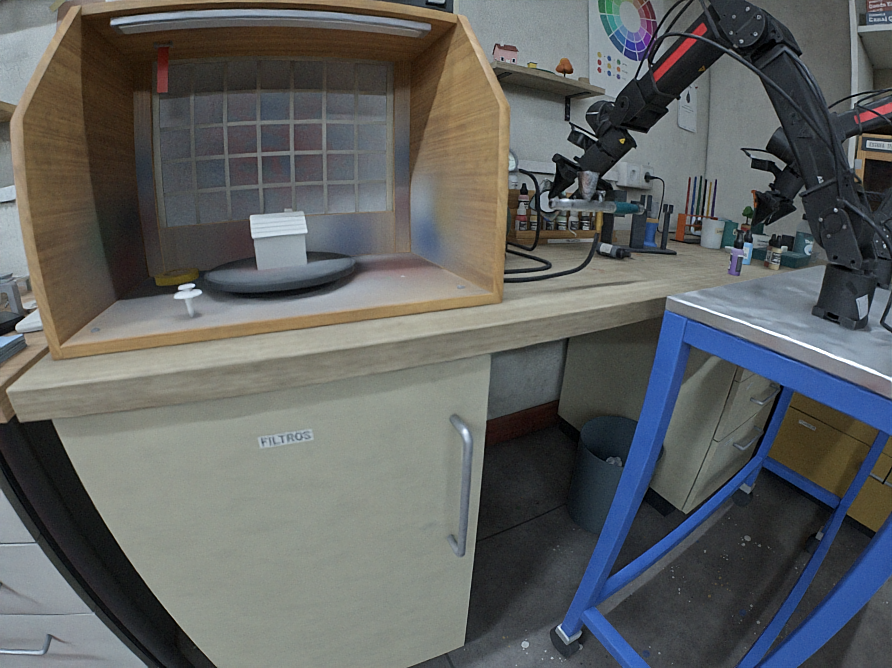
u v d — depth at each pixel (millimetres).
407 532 398
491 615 691
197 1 262
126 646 355
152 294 369
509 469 1178
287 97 479
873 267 263
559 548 866
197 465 272
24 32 415
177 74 401
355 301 354
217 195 480
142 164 409
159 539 272
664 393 379
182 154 440
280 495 315
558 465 1188
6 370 234
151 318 294
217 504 290
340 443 325
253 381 261
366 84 519
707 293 381
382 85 529
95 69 265
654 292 454
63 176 234
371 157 559
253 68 444
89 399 207
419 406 349
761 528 813
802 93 279
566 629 564
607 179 1165
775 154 606
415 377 338
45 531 292
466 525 379
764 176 1169
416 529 402
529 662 578
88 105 264
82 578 329
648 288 473
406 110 545
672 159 1302
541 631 645
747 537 796
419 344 312
